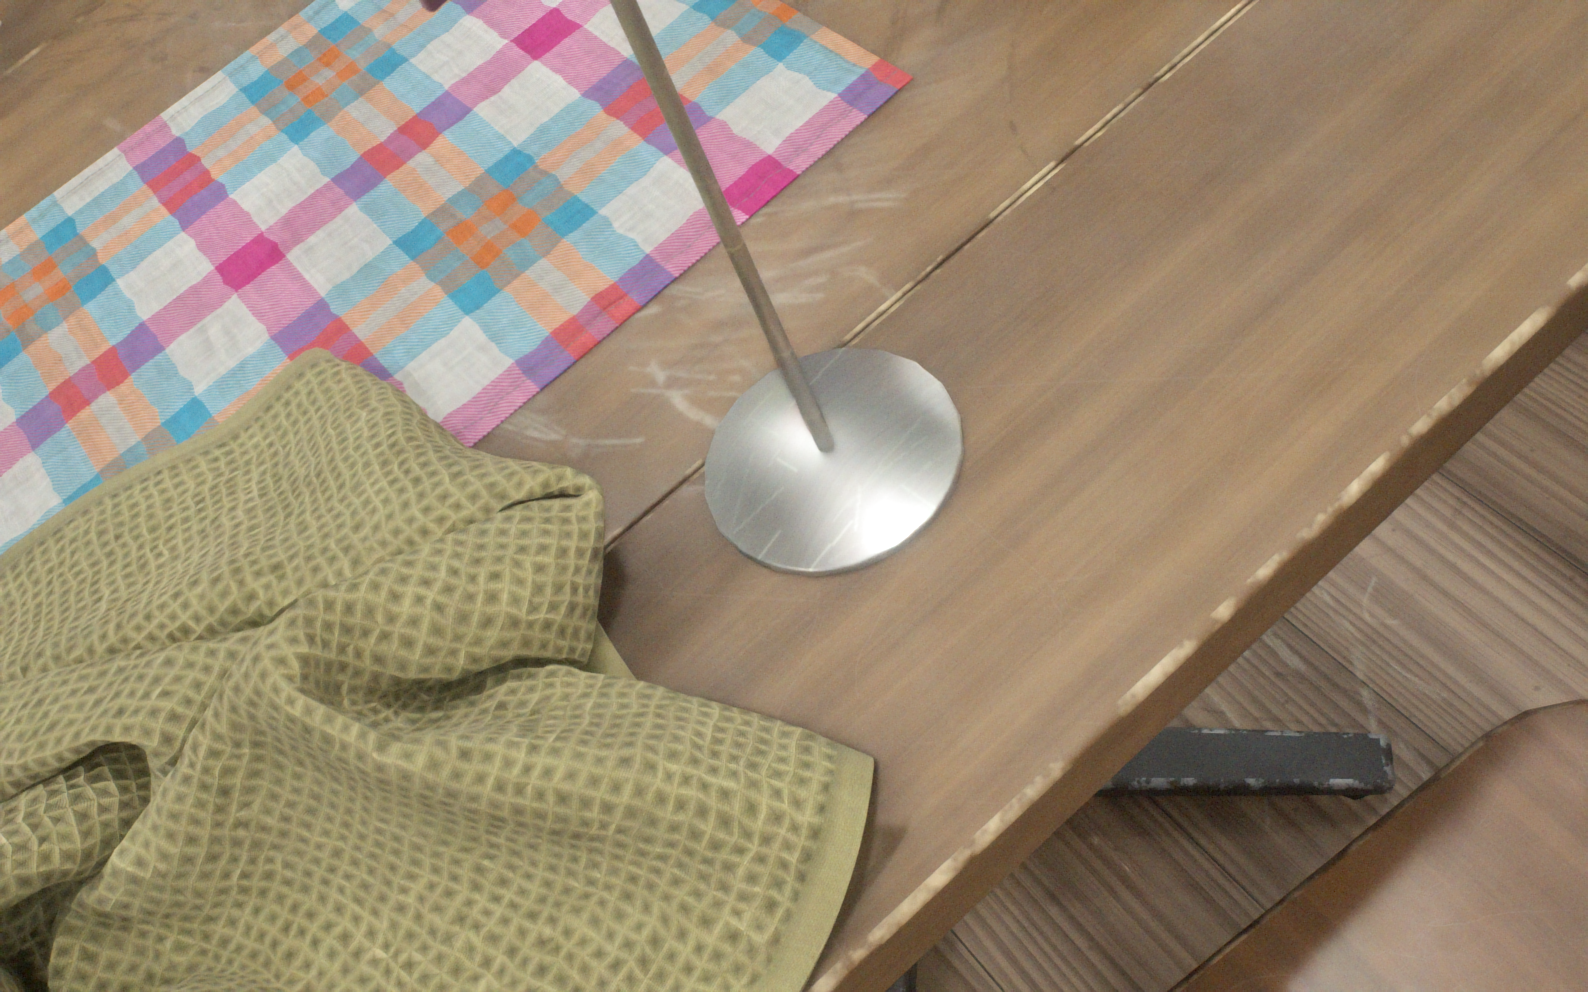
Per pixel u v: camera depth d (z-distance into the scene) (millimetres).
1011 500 378
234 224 529
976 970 1058
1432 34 419
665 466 416
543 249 476
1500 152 391
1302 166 408
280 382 468
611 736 336
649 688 360
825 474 391
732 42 504
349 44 569
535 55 530
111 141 583
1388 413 361
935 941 352
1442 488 1150
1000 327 408
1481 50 411
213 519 434
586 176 489
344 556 390
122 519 449
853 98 472
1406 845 592
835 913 326
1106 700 342
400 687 360
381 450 408
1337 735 1035
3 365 525
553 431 435
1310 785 1022
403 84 545
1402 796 1038
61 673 388
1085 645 351
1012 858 352
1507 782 594
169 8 623
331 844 359
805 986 327
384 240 501
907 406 398
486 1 558
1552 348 380
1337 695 1088
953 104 459
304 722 330
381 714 360
